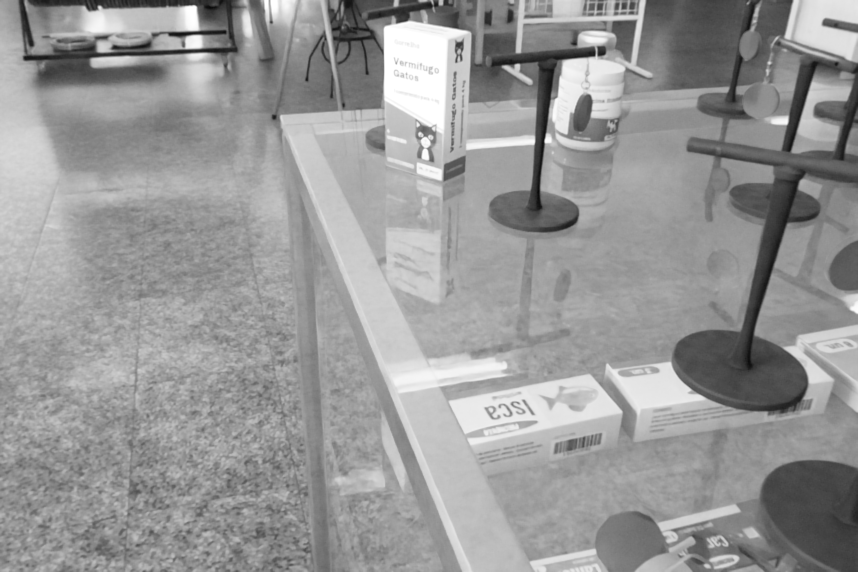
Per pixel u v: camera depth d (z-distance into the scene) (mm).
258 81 4145
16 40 4889
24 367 1837
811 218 430
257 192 2803
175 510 1450
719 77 4428
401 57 450
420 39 437
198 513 1445
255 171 2985
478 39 4470
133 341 1943
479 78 4296
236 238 2468
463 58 443
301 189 509
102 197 2734
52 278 2216
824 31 4746
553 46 5059
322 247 442
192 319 2039
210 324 2019
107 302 2106
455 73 442
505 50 4926
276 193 2798
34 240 2426
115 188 2808
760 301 283
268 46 4533
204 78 4176
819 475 245
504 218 414
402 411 279
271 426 1667
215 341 1950
